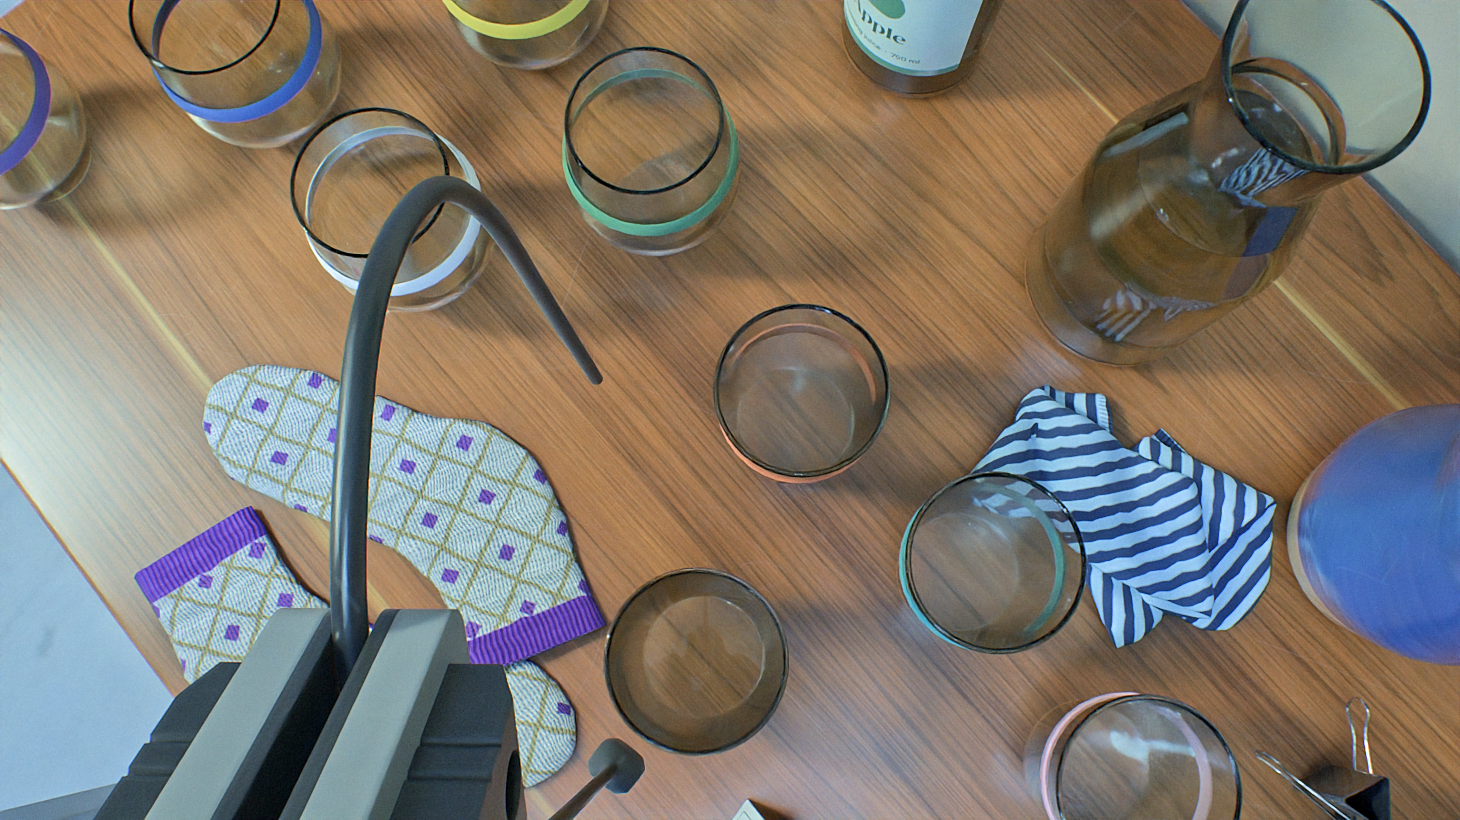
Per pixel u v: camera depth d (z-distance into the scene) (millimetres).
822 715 568
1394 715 568
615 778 307
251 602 571
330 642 110
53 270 612
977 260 613
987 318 607
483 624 567
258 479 582
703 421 596
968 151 625
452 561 575
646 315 607
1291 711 568
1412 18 544
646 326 606
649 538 585
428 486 582
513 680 564
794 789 561
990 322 606
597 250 614
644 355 603
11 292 609
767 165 623
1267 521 583
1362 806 533
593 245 614
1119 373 601
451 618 114
